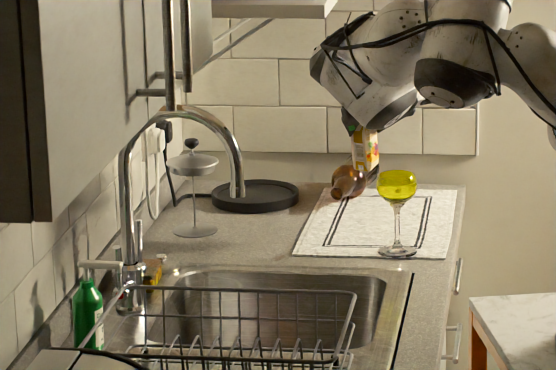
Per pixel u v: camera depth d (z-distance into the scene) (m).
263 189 3.474
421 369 2.549
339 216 3.315
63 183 1.586
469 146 3.514
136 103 1.870
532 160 3.510
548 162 3.506
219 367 2.580
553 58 2.403
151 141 3.239
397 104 2.797
